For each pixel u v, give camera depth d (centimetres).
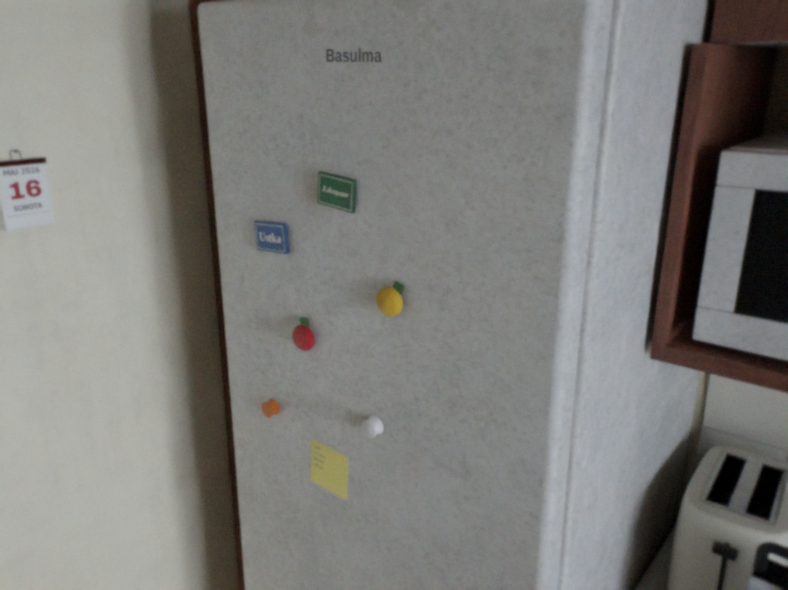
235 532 160.0
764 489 121.1
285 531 116.4
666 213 94.4
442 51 74.9
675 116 88.9
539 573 84.9
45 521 123.0
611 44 70.1
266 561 122.3
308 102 88.9
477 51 72.3
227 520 158.4
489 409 83.1
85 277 119.6
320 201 90.7
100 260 121.1
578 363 81.4
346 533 106.3
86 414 125.0
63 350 119.1
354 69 82.9
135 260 126.5
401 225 84.4
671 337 98.2
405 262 85.5
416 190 81.7
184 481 146.0
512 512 85.0
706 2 89.2
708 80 87.0
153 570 144.4
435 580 96.5
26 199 108.1
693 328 102.6
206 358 144.0
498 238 76.4
